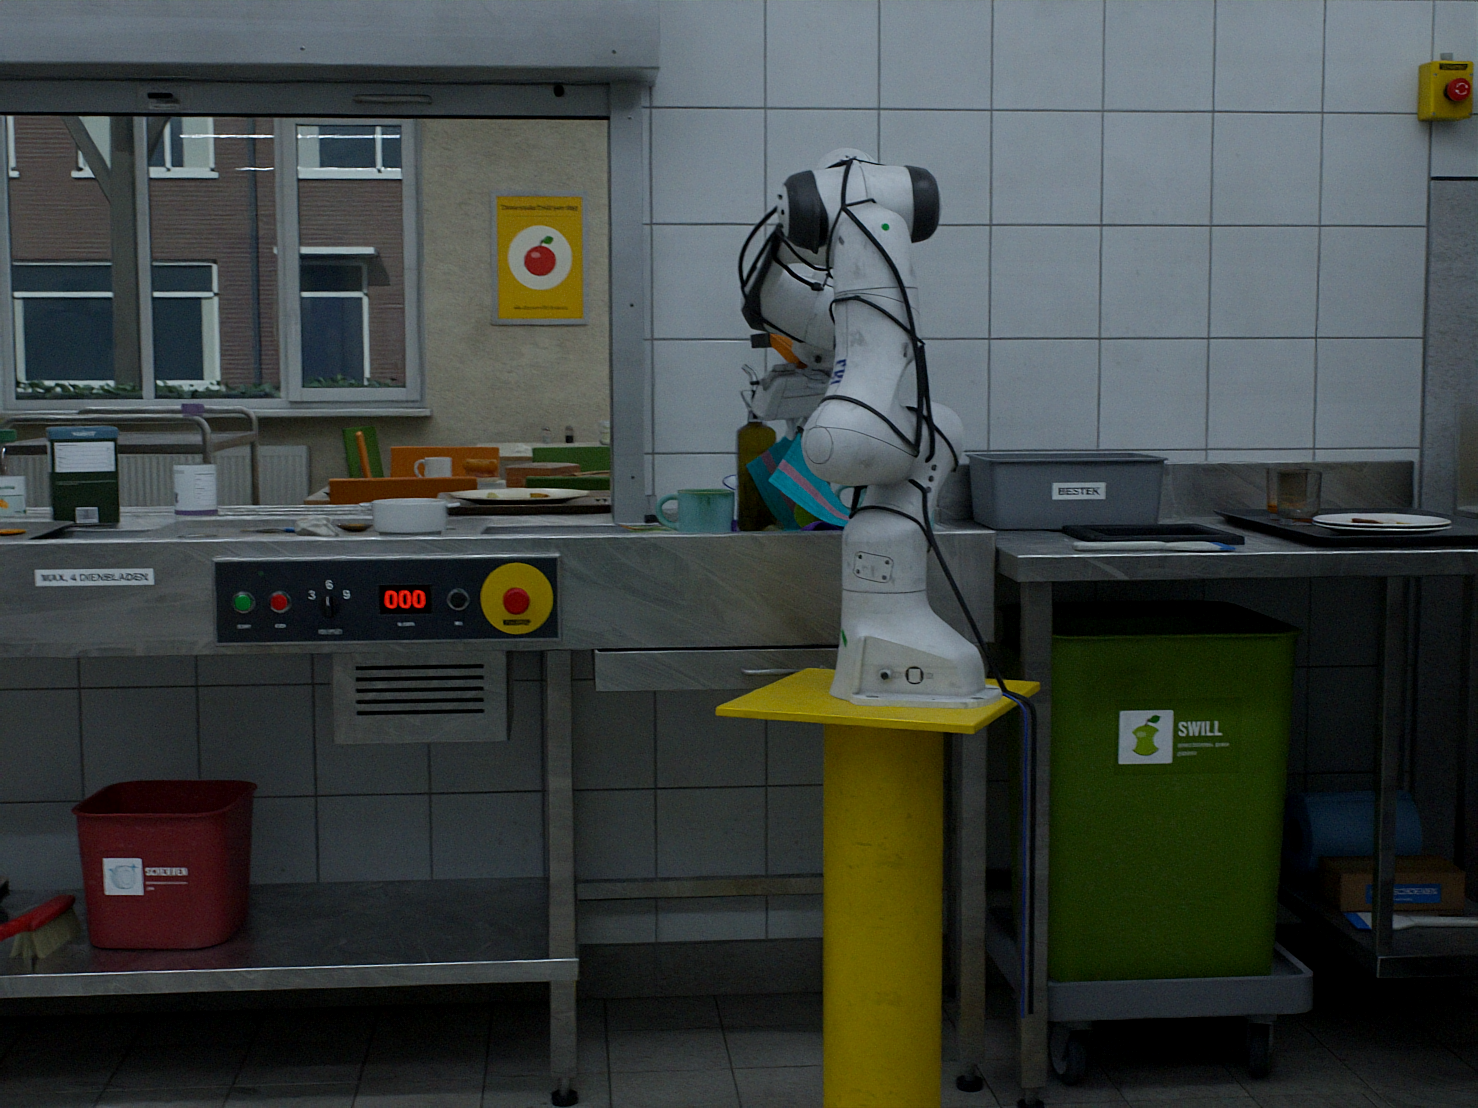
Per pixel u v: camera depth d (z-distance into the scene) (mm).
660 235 3458
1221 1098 3094
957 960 3127
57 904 3136
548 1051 3312
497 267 9482
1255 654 3063
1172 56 3506
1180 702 3062
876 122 3472
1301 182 3549
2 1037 3388
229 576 2906
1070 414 3553
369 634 2933
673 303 3471
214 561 2903
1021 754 2989
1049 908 3141
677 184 3452
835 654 3028
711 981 3591
